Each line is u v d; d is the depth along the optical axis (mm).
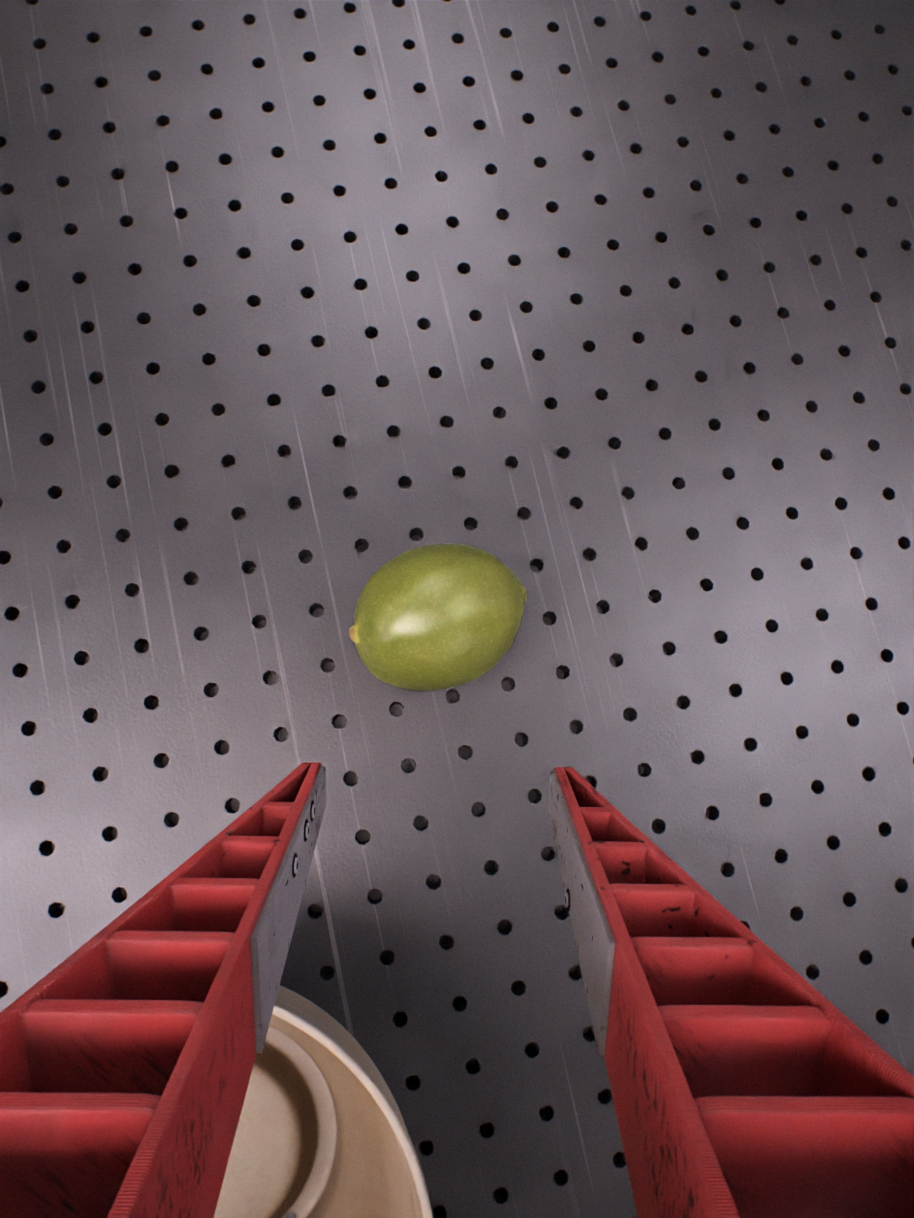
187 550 364
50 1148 86
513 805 358
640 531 384
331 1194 312
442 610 305
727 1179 90
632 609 377
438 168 406
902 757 377
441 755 359
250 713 355
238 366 380
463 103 413
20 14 400
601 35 427
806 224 419
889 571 391
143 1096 87
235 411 376
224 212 392
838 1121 88
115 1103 86
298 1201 321
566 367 394
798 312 410
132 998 118
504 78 417
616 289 403
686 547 384
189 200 391
